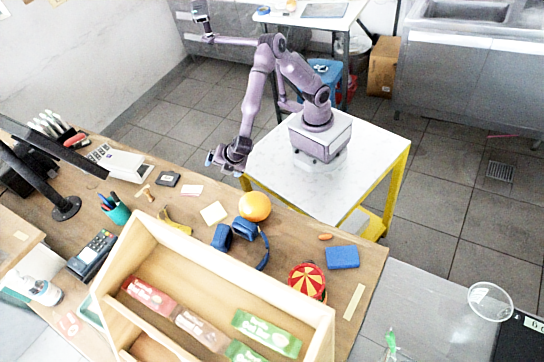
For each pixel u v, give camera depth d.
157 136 2.965
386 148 1.379
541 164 2.105
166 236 0.623
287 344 0.520
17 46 2.256
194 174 1.326
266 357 0.529
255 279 0.513
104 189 1.361
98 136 1.597
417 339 0.872
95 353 0.947
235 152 0.907
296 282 0.831
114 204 1.227
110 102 2.981
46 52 2.417
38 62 2.393
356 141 1.434
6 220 1.090
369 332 0.902
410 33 2.019
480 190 2.066
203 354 0.549
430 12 2.173
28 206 1.376
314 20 1.838
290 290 0.484
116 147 1.520
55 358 1.870
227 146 0.971
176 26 3.304
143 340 0.741
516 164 2.138
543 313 1.592
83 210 1.308
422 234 1.952
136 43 3.020
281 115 2.850
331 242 1.036
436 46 1.983
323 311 0.457
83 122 2.823
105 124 3.007
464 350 0.838
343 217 1.221
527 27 1.707
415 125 2.505
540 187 2.007
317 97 1.150
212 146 2.756
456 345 0.848
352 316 0.889
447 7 2.232
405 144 1.375
